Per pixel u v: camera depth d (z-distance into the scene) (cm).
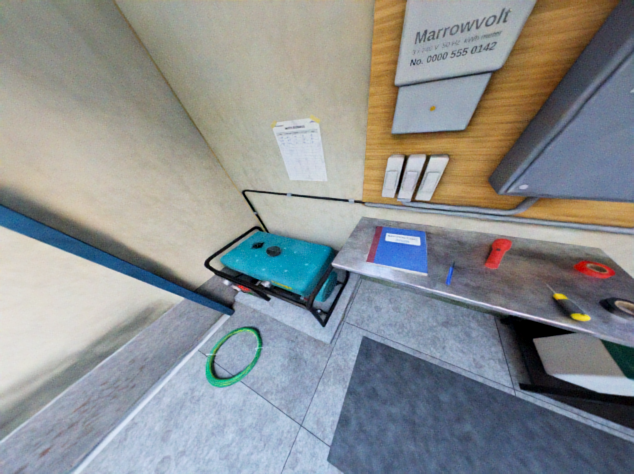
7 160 46.8
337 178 74.3
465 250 59.5
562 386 75.5
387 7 34.0
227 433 80.1
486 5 26.5
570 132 29.6
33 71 46.5
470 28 28.6
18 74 45.0
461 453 69.2
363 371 94.0
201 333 119.2
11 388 57.7
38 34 45.7
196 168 87.9
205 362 105.3
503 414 76.6
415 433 74.5
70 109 52.8
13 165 47.7
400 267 54.1
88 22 51.4
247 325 122.1
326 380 92.6
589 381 68.1
